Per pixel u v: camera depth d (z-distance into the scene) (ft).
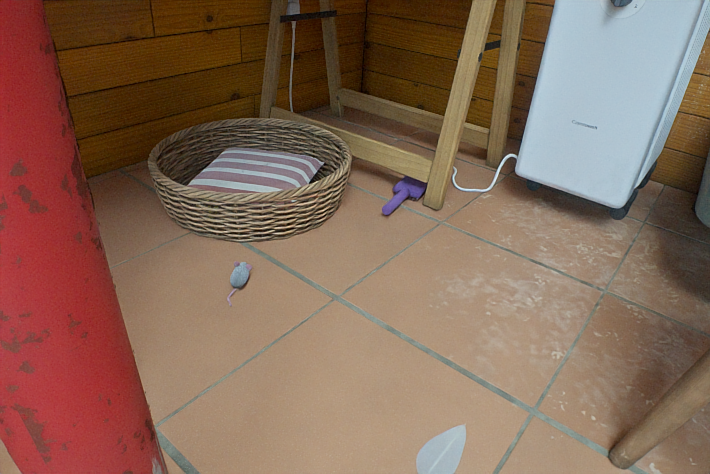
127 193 3.355
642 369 2.178
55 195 0.388
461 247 2.986
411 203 3.444
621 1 2.491
